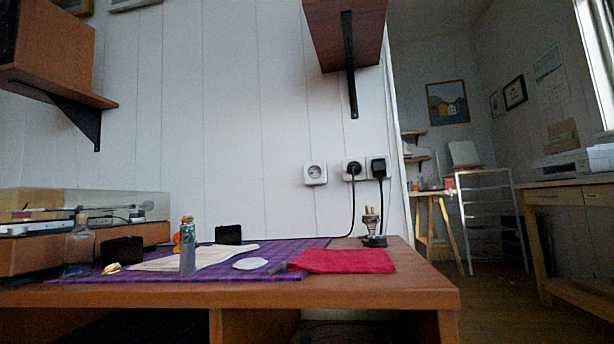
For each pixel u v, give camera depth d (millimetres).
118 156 891
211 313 318
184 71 884
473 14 2779
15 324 453
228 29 871
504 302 1633
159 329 501
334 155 742
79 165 919
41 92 763
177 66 892
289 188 755
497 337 1252
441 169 2911
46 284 398
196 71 874
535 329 1298
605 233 1627
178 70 889
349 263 376
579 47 1664
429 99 3017
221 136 822
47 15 738
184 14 916
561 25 1800
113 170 887
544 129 2056
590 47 1618
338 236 710
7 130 1012
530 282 1944
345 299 280
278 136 784
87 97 824
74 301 347
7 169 985
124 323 540
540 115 2085
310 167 719
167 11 933
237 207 780
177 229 810
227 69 851
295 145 769
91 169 906
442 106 2982
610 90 1566
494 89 2705
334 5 511
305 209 738
